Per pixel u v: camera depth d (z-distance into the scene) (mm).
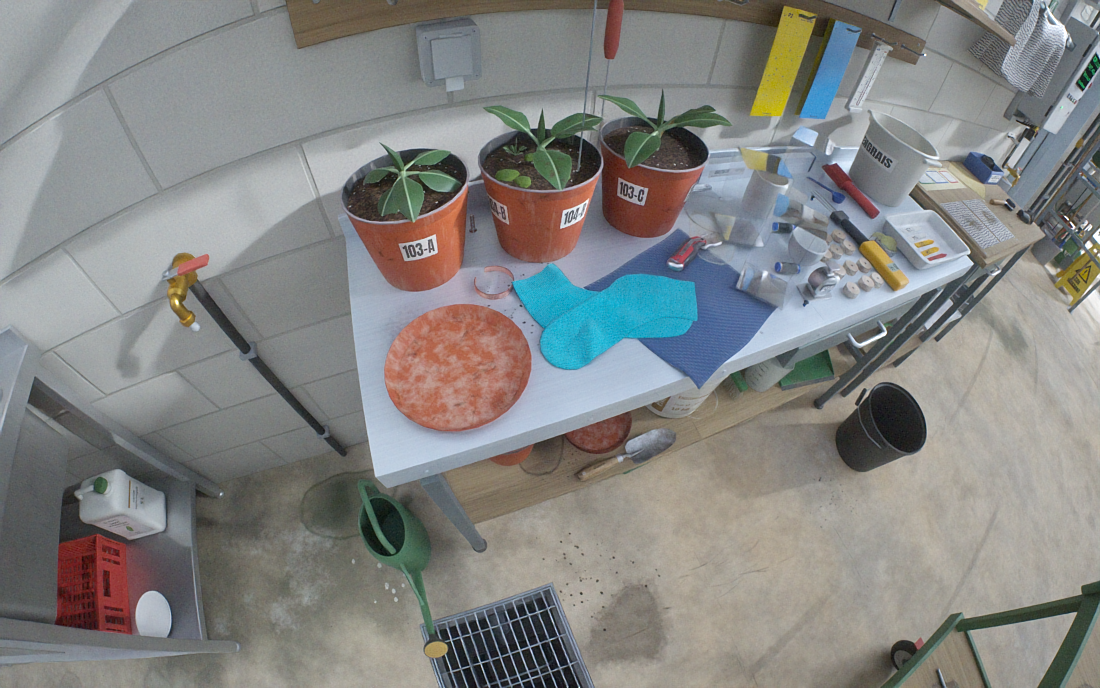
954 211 955
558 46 588
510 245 677
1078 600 433
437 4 459
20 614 325
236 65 418
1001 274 1330
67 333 557
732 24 624
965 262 832
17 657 558
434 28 473
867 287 710
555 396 565
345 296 855
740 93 768
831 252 758
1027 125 1083
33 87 252
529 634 1449
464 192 561
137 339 673
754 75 736
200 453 1071
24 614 333
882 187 886
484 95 621
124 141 400
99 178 412
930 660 749
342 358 1008
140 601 802
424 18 470
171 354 750
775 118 852
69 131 331
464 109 629
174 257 589
